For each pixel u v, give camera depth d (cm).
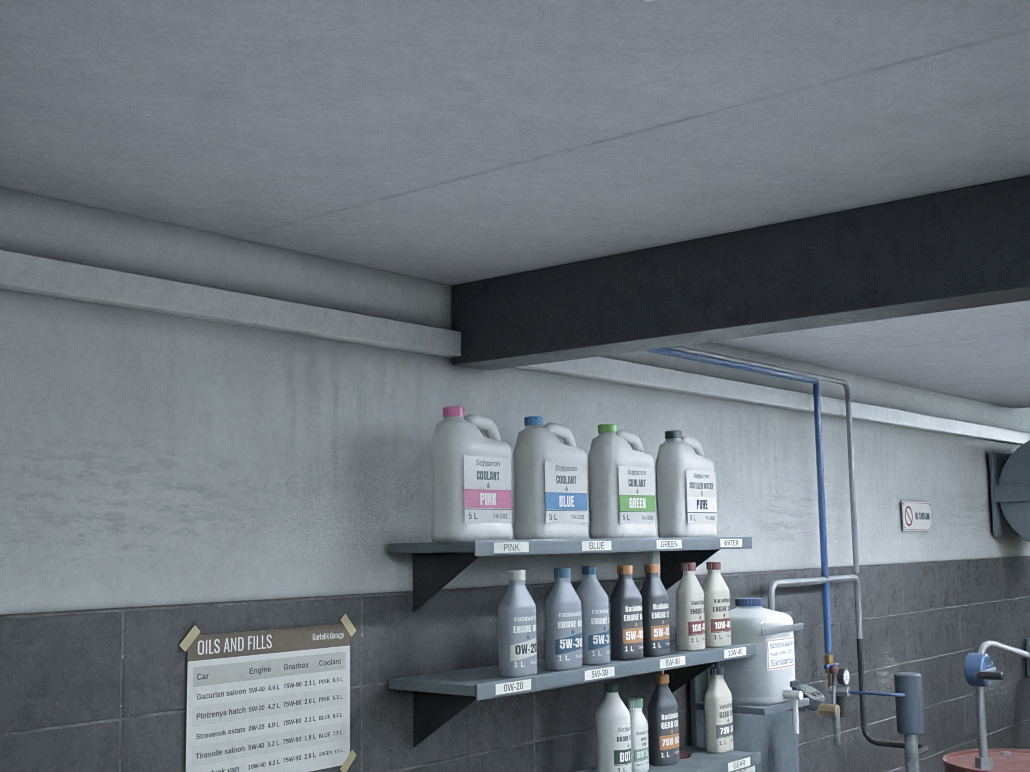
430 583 282.5
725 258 258.1
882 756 474.5
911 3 148.6
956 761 479.9
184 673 238.0
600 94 177.4
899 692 422.9
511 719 310.3
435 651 291.6
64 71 165.8
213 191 223.0
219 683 243.5
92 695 222.8
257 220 243.4
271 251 265.1
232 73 167.4
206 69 165.9
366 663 274.4
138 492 234.7
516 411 324.0
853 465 461.5
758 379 427.0
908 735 421.7
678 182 221.8
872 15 151.9
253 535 254.7
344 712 267.7
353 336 275.9
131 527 232.9
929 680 516.1
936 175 219.9
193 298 243.6
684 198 232.2
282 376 264.3
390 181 218.5
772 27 155.0
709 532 350.7
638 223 250.1
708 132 194.7
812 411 449.8
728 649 340.9
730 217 246.5
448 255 275.5
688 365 392.3
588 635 301.3
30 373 220.0
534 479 298.3
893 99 181.2
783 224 250.2
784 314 248.3
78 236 229.8
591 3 147.3
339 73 168.0
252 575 253.6
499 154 204.2
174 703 235.7
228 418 252.4
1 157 201.8
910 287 232.2
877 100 181.6
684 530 342.7
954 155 208.4
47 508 220.2
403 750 280.7
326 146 198.7
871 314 243.5
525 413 326.8
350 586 273.9
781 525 430.3
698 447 358.2
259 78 169.4
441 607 294.5
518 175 216.1
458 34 155.7
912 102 182.6
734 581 400.7
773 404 425.4
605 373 349.7
